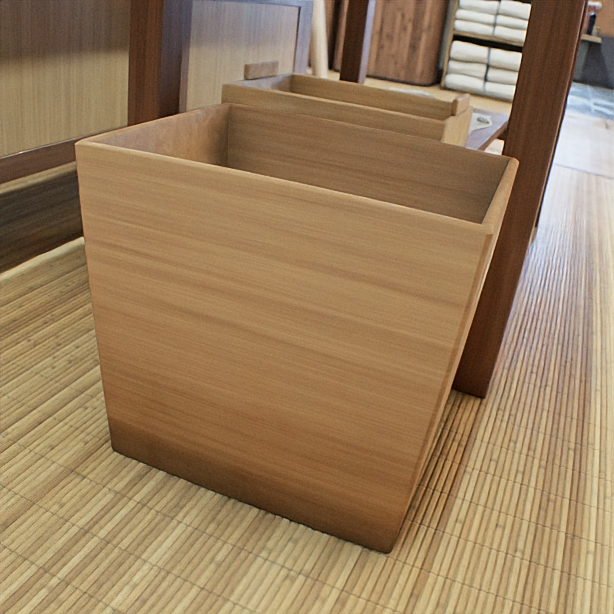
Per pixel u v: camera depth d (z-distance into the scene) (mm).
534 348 771
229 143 585
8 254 850
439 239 336
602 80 5955
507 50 3180
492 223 335
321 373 405
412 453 406
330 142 550
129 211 406
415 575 442
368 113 677
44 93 746
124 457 521
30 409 559
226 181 370
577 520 505
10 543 424
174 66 680
